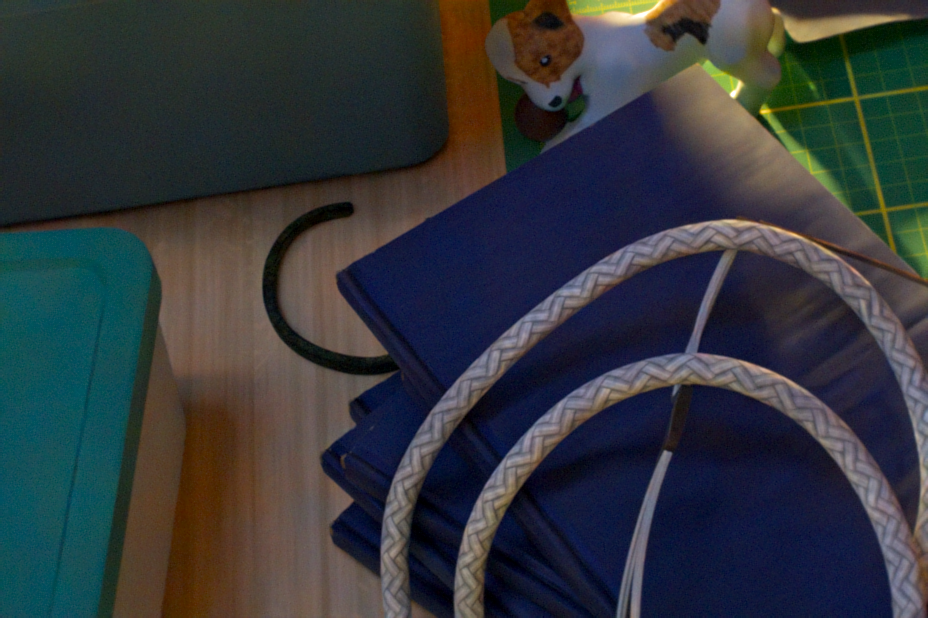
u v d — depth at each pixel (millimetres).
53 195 743
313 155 737
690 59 716
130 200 749
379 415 644
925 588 540
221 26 682
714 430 586
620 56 712
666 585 558
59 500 588
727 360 556
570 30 713
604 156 651
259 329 716
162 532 651
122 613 600
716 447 582
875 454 574
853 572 553
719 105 657
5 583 574
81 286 634
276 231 741
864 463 544
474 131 757
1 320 630
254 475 681
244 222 746
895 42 752
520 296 623
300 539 664
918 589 531
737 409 589
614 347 607
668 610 554
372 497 627
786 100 742
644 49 714
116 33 681
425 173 748
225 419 695
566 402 568
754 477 575
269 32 686
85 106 707
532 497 582
